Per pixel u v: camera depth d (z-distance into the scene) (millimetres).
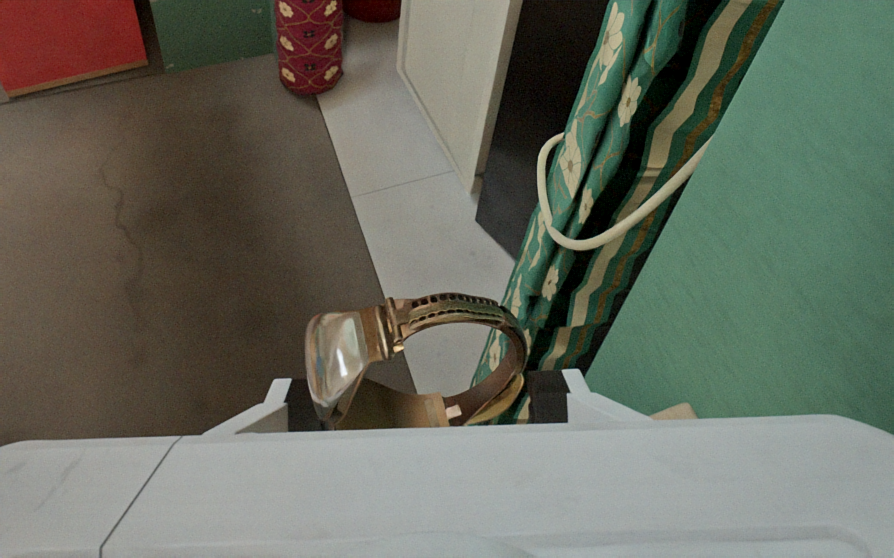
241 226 1317
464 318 185
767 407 275
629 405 375
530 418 207
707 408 311
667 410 316
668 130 353
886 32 201
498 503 136
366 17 1726
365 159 1446
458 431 161
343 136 1485
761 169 256
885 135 207
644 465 146
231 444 158
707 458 147
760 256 264
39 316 1172
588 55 934
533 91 1048
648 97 430
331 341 186
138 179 1375
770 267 260
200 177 1388
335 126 1502
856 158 218
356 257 1289
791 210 246
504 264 1299
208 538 129
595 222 526
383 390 227
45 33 1420
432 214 1364
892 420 222
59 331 1157
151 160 1408
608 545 127
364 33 1713
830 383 243
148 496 141
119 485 145
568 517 131
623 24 346
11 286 1205
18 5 1358
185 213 1329
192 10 1490
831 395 243
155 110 1499
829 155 227
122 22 1477
